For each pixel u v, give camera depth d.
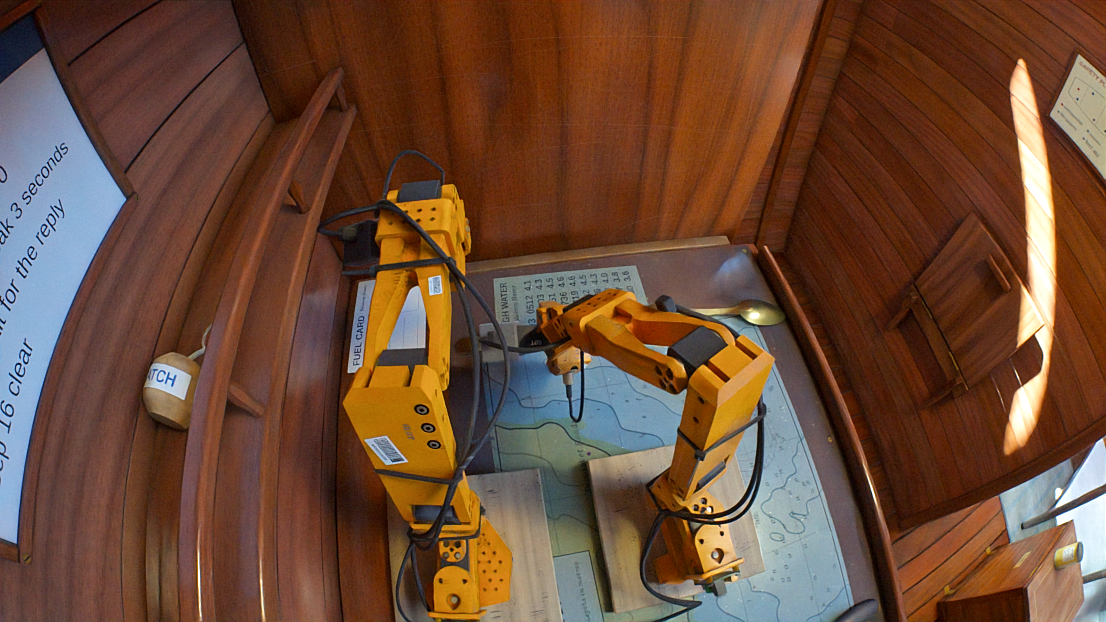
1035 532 0.877
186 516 0.115
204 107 0.238
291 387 0.381
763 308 0.549
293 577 0.293
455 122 0.425
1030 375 0.586
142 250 0.182
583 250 0.629
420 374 0.222
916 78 0.809
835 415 0.463
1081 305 0.403
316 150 0.323
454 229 0.298
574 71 0.395
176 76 0.194
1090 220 0.340
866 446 1.277
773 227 1.712
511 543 0.392
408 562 0.376
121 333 0.160
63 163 0.101
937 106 0.769
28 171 0.075
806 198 1.556
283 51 0.303
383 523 0.413
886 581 0.333
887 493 1.164
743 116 0.461
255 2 0.249
